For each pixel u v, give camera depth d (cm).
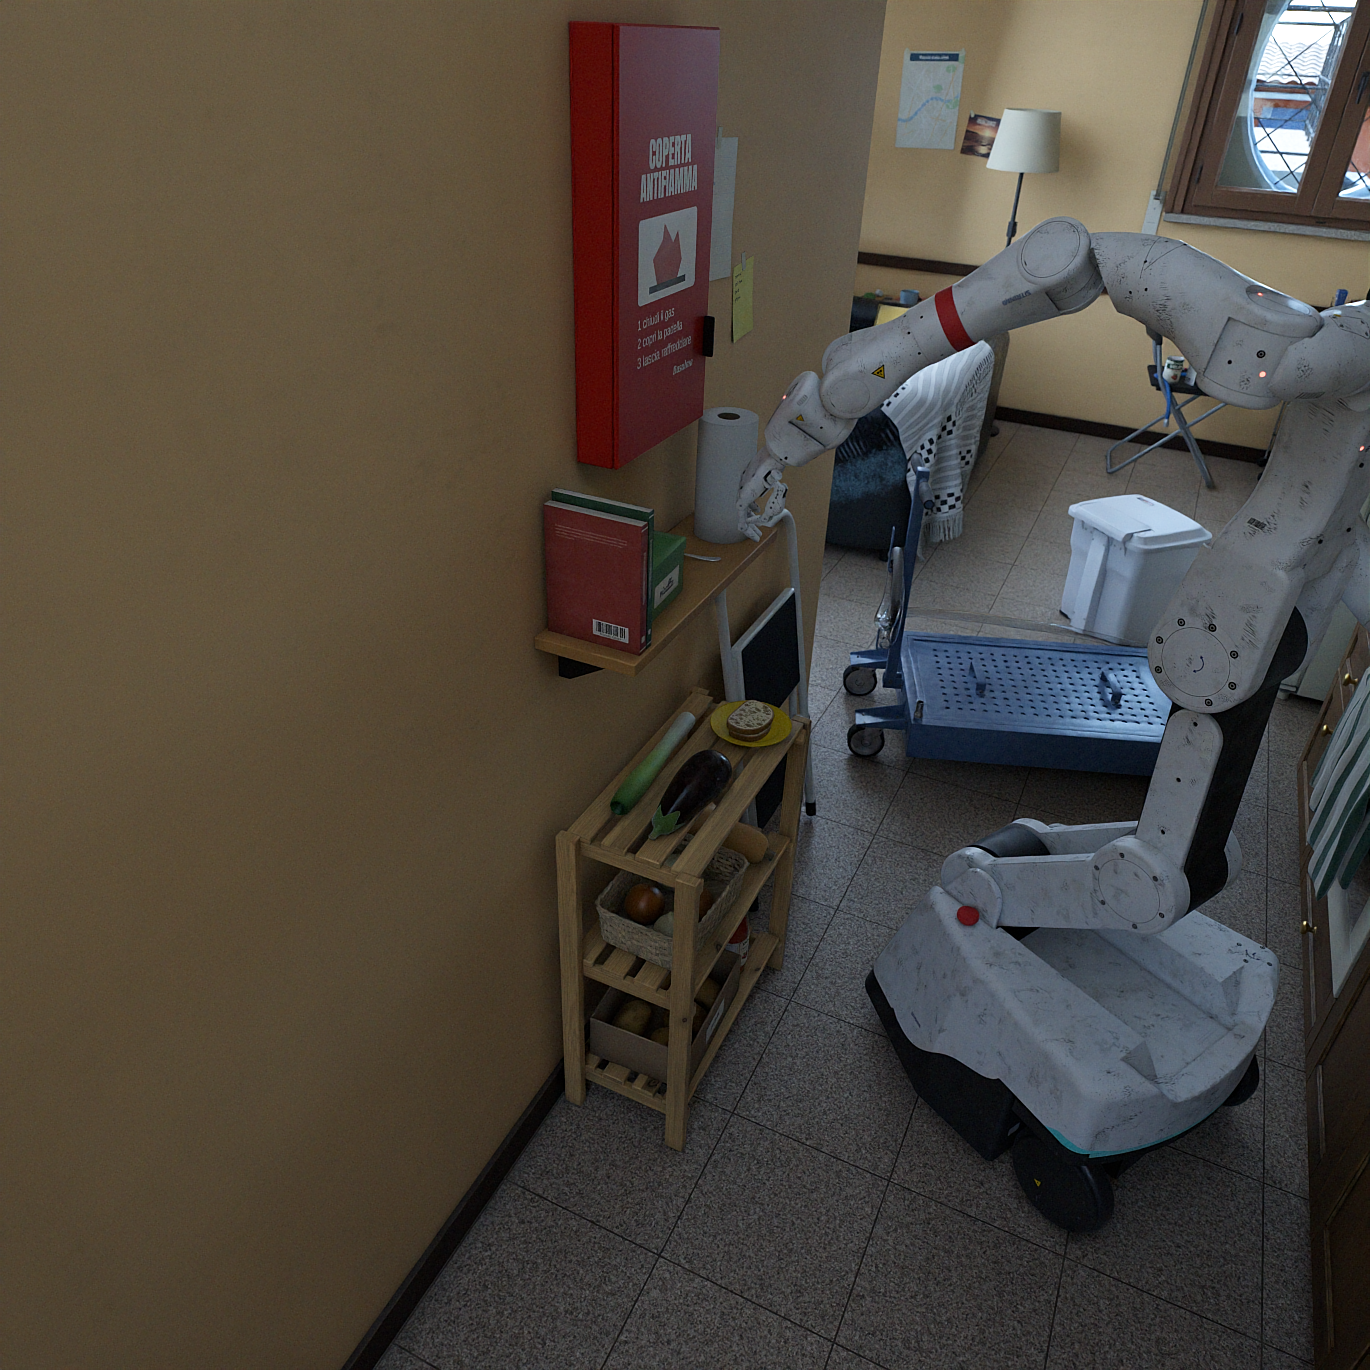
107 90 75.4
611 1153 195.0
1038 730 286.8
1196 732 155.9
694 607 160.8
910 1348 168.0
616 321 136.7
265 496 98.7
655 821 169.2
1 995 86.7
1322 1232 170.5
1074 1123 169.9
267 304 93.2
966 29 502.2
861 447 393.5
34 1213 95.8
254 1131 122.1
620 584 143.4
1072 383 555.2
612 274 134.7
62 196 74.5
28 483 77.6
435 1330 167.6
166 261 83.1
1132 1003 191.0
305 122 91.8
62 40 71.7
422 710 131.0
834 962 237.1
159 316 83.8
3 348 73.5
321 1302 145.6
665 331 149.5
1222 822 165.1
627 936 183.6
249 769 106.1
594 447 147.1
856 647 359.0
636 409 147.6
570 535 143.2
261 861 111.3
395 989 142.1
